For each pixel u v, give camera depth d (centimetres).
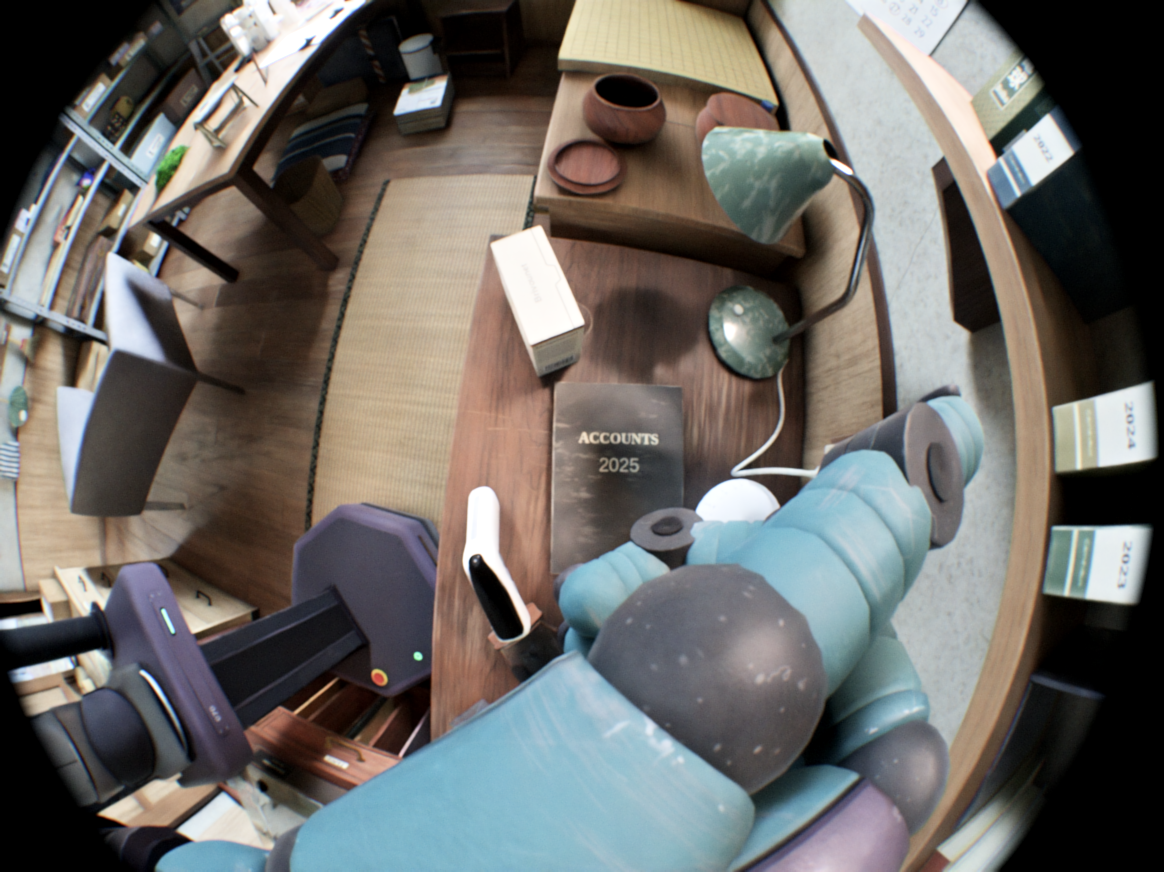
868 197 21.4
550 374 53.8
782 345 51.3
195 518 121.8
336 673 92.6
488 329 54.4
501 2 97.0
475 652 50.9
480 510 46.0
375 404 124.4
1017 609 5.3
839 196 40.2
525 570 51.8
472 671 50.6
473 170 132.2
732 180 26.9
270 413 125.1
